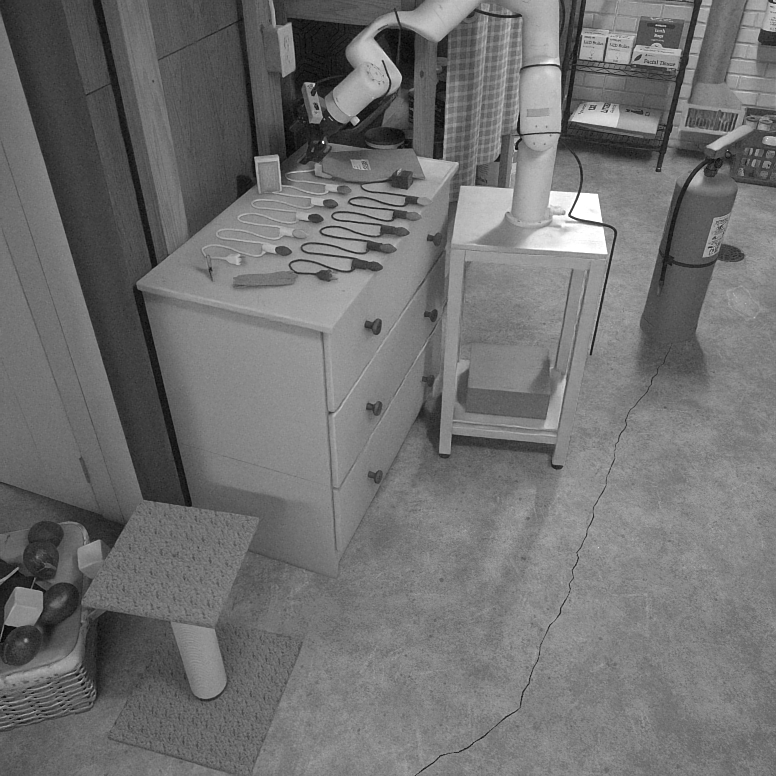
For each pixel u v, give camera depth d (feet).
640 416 8.470
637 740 5.667
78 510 7.387
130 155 5.394
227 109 6.406
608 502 7.486
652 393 8.779
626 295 10.388
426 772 5.483
